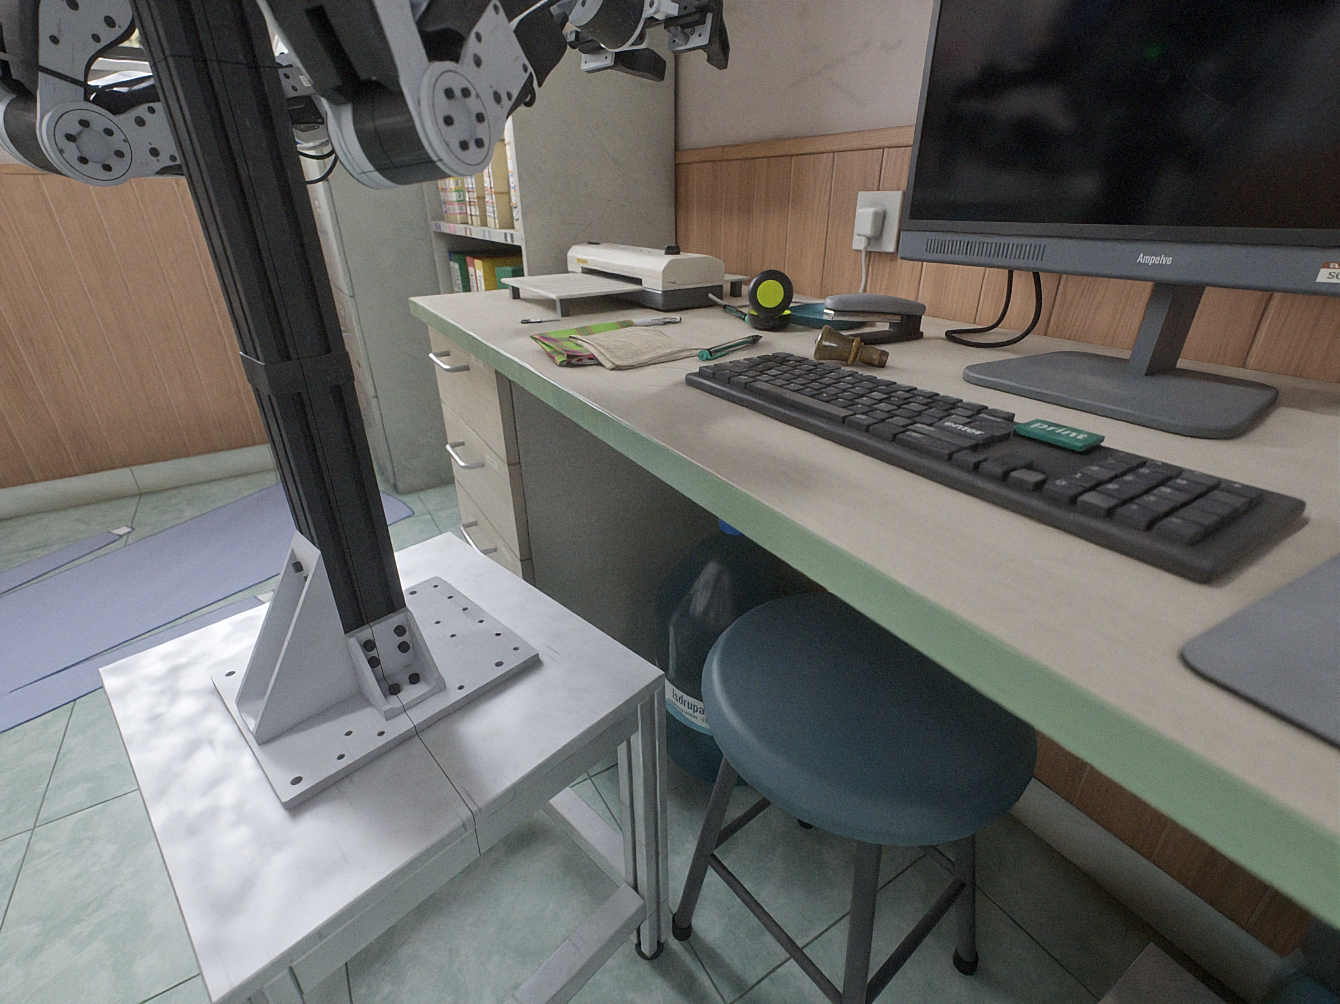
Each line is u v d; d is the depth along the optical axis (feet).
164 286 6.621
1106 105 1.755
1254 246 1.572
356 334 6.253
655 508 3.702
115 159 1.667
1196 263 1.673
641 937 2.689
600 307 3.436
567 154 4.092
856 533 1.146
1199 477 1.200
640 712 2.103
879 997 2.630
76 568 5.735
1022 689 0.855
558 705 2.013
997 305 2.779
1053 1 1.805
